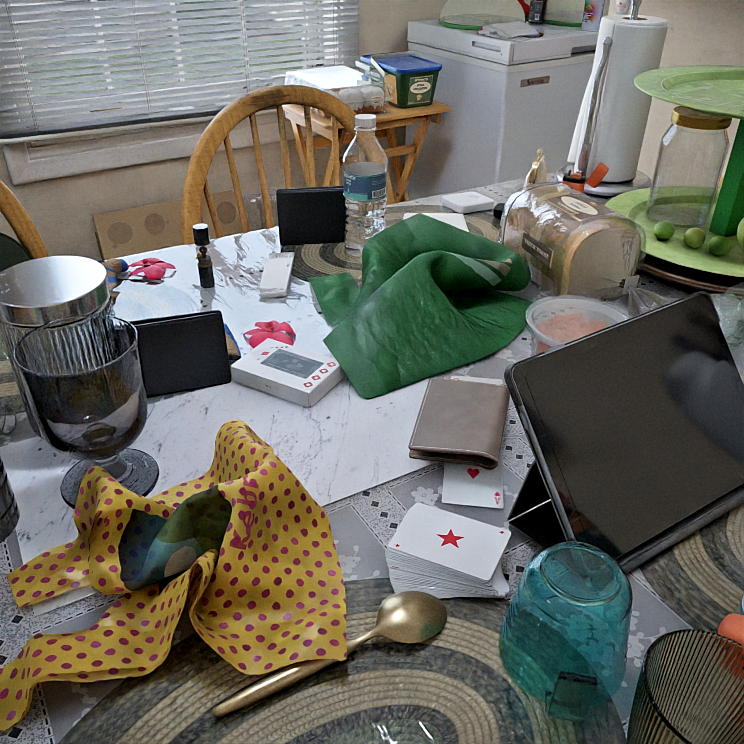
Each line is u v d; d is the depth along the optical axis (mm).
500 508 663
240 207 1302
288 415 780
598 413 612
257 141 1280
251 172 2602
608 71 1291
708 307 691
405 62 2373
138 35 2151
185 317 785
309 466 710
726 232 1097
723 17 1636
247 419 773
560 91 2466
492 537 605
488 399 748
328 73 2547
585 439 601
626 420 623
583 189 1301
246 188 2620
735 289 977
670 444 638
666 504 623
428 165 2777
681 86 1070
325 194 1120
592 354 621
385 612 544
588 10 2433
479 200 1298
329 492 679
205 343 796
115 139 2278
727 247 1029
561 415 595
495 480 694
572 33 2416
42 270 697
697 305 686
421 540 601
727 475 659
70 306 653
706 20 1671
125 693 504
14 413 757
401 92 2318
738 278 1001
